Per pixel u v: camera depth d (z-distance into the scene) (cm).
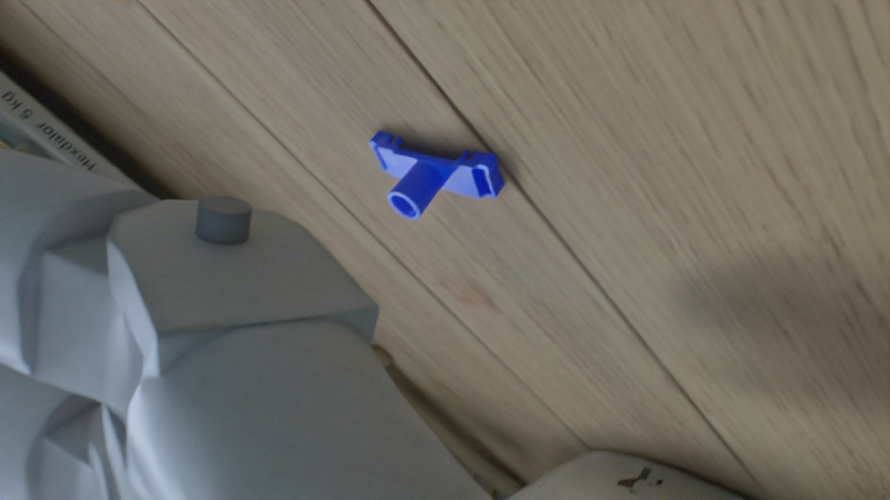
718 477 32.9
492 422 52.6
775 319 18.9
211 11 23.0
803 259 16.1
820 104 12.4
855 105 12.0
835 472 24.9
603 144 16.9
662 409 29.6
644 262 20.4
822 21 11.0
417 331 42.6
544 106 17.0
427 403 62.2
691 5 12.2
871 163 12.8
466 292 31.6
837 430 22.1
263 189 36.5
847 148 12.8
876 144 12.4
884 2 10.2
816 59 11.7
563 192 19.8
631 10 13.0
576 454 45.6
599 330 26.5
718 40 12.5
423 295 35.7
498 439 57.0
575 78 15.5
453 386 49.9
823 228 14.9
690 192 16.5
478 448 66.9
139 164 49.0
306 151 28.5
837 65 11.5
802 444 24.5
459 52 17.2
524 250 24.4
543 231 22.4
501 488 64.6
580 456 41.1
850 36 11.0
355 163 26.6
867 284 15.6
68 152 43.5
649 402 29.8
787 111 12.9
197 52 26.5
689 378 25.4
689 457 32.9
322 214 34.2
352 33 19.2
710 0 11.9
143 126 39.9
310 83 23.2
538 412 42.1
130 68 32.6
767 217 15.7
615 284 22.6
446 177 21.3
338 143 26.0
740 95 13.2
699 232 17.6
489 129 19.3
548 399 38.5
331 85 22.5
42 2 32.0
